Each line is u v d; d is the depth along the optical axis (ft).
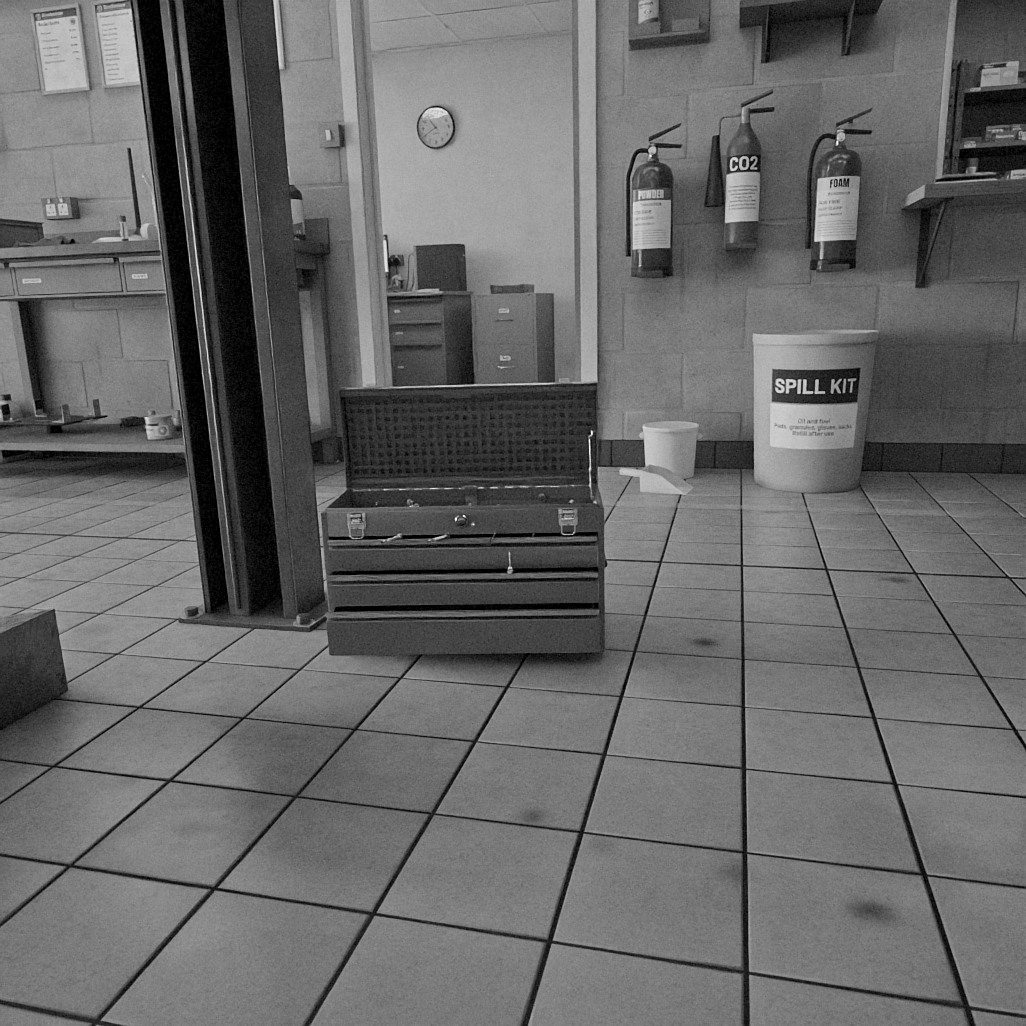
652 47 9.951
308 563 6.051
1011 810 3.603
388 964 2.862
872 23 9.388
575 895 3.167
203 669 5.270
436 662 5.270
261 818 3.705
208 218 5.415
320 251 11.253
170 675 5.194
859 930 2.951
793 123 9.810
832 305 10.171
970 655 5.140
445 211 21.956
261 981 2.806
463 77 21.056
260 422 6.086
